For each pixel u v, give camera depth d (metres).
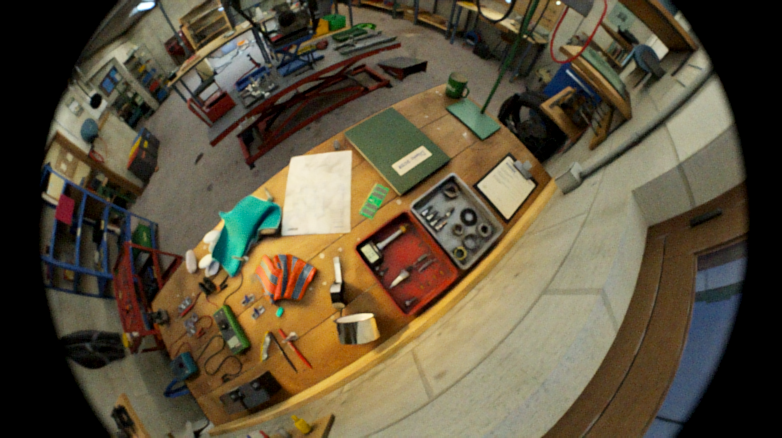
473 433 0.095
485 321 0.272
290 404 0.343
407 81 1.958
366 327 0.399
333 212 0.571
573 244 0.234
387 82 1.878
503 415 0.096
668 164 0.084
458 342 0.272
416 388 0.219
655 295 0.080
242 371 0.412
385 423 0.170
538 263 0.292
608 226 0.175
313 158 0.621
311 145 1.659
